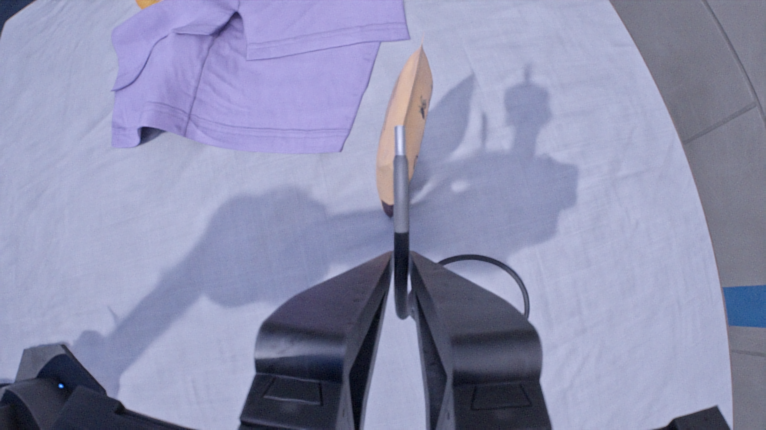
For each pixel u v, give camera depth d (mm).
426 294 101
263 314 329
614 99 369
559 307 326
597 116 364
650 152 356
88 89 382
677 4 414
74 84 386
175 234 344
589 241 338
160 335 324
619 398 305
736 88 356
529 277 333
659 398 302
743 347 396
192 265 338
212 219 346
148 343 322
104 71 387
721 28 346
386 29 381
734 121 377
